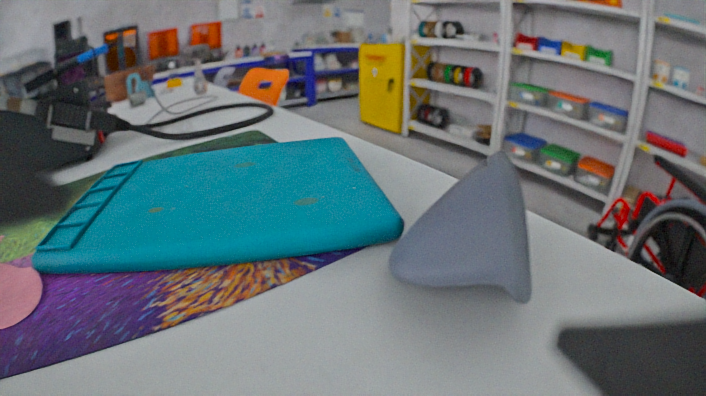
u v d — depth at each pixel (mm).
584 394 86
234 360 115
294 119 511
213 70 3189
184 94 976
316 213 196
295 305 151
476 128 2498
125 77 1030
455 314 145
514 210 109
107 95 1038
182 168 265
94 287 135
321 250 183
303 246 177
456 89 2295
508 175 119
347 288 164
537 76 2072
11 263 128
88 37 2418
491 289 159
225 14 3589
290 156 289
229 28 3726
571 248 186
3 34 1490
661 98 1283
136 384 88
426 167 321
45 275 130
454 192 143
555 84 1966
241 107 636
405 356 122
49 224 189
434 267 128
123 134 500
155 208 194
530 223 220
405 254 145
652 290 131
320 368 116
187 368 105
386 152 361
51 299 114
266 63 3590
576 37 1681
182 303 140
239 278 165
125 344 107
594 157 1857
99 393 76
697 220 518
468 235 119
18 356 69
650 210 843
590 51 1451
